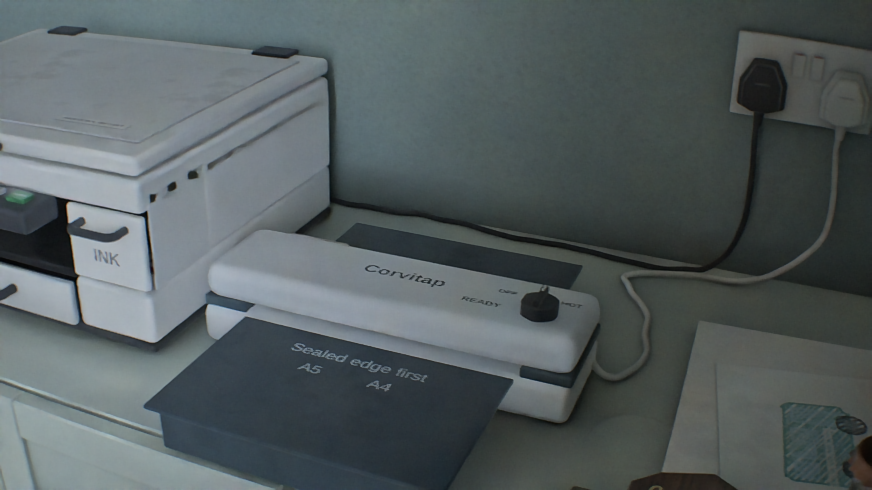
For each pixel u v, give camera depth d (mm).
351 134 1173
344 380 758
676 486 569
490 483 712
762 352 861
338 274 836
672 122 1024
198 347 869
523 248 1072
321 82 1054
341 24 1121
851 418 765
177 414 708
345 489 679
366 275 835
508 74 1071
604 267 1035
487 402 737
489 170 1125
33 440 791
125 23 1233
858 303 973
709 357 853
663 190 1057
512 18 1044
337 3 1113
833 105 920
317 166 1080
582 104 1053
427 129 1134
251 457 702
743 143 1003
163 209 821
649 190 1063
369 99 1146
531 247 1075
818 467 707
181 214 848
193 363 772
